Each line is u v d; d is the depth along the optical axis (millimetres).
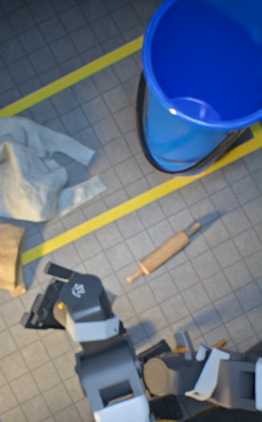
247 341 732
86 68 759
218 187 747
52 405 728
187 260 740
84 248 742
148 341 733
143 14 764
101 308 342
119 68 759
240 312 735
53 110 755
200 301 736
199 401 727
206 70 660
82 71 759
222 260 740
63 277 466
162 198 746
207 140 550
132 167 749
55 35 763
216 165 749
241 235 742
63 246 742
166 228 743
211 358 422
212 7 527
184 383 413
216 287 738
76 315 328
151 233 743
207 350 453
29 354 733
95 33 763
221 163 749
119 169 749
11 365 732
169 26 531
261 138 751
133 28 763
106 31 763
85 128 753
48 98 757
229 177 748
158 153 679
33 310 436
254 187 747
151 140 665
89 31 763
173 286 738
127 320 735
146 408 330
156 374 437
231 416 1458
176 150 616
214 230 743
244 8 516
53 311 446
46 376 731
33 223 745
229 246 741
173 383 410
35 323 437
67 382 730
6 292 739
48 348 733
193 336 733
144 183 748
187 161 650
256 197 746
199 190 747
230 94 673
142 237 743
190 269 739
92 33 763
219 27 562
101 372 343
